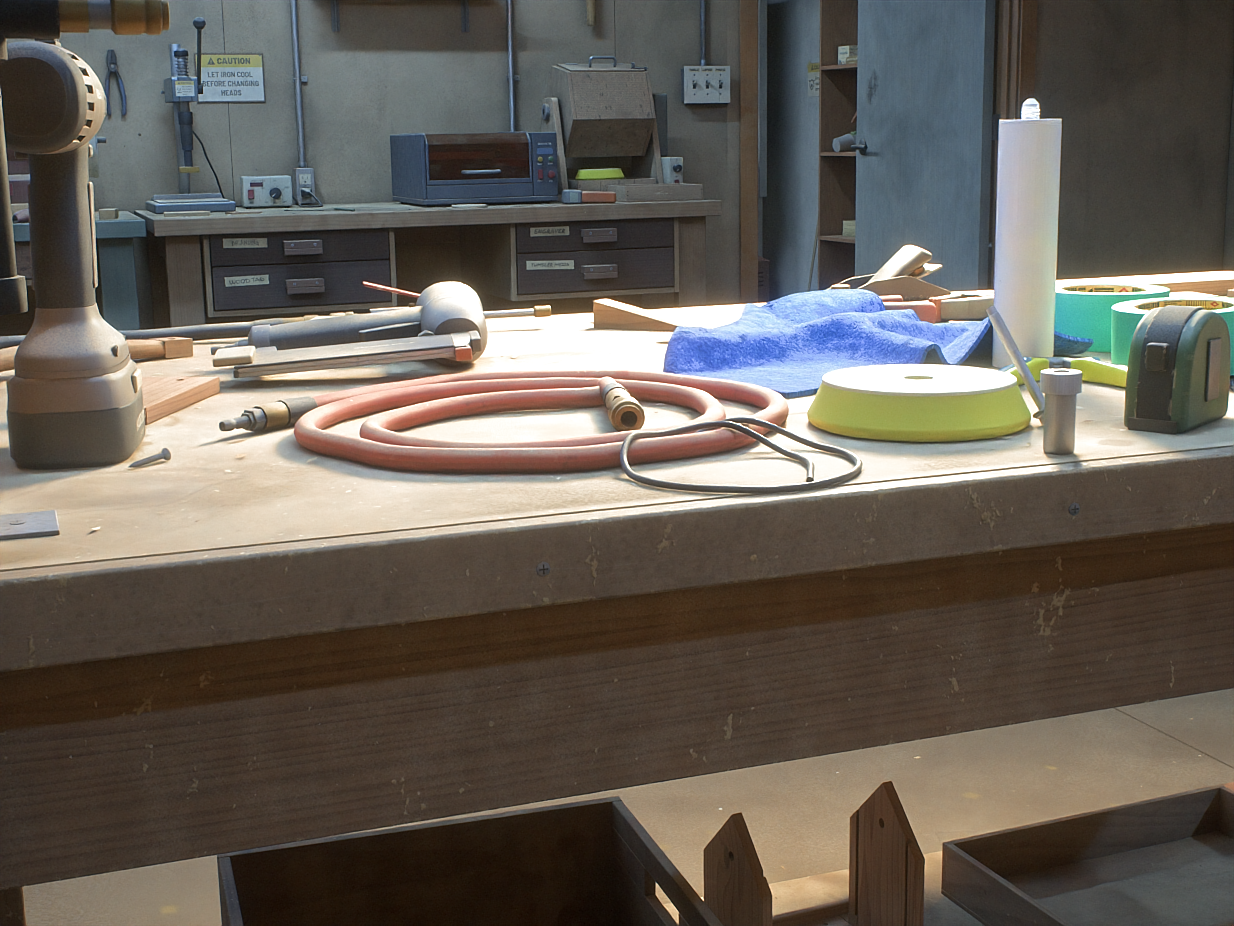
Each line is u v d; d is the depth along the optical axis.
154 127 4.756
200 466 1.014
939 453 1.014
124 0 0.822
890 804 1.743
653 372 1.274
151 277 4.781
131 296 4.267
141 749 0.880
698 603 0.983
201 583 0.793
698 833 2.541
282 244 4.357
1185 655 1.123
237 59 4.800
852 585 1.019
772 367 1.353
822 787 2.710
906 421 1.046
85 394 1.005
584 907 1.748
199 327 1.622
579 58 5.165
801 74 9.243
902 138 6.423
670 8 5.241
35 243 1.016
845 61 8.197
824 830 2.543
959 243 6.077
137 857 0.890
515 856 1.713
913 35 6.278
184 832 0.897
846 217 8.475
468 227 4.978
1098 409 1.160
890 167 6.534
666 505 0.888
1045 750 2.853
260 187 4.704
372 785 0.931
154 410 1.175
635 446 0.989
